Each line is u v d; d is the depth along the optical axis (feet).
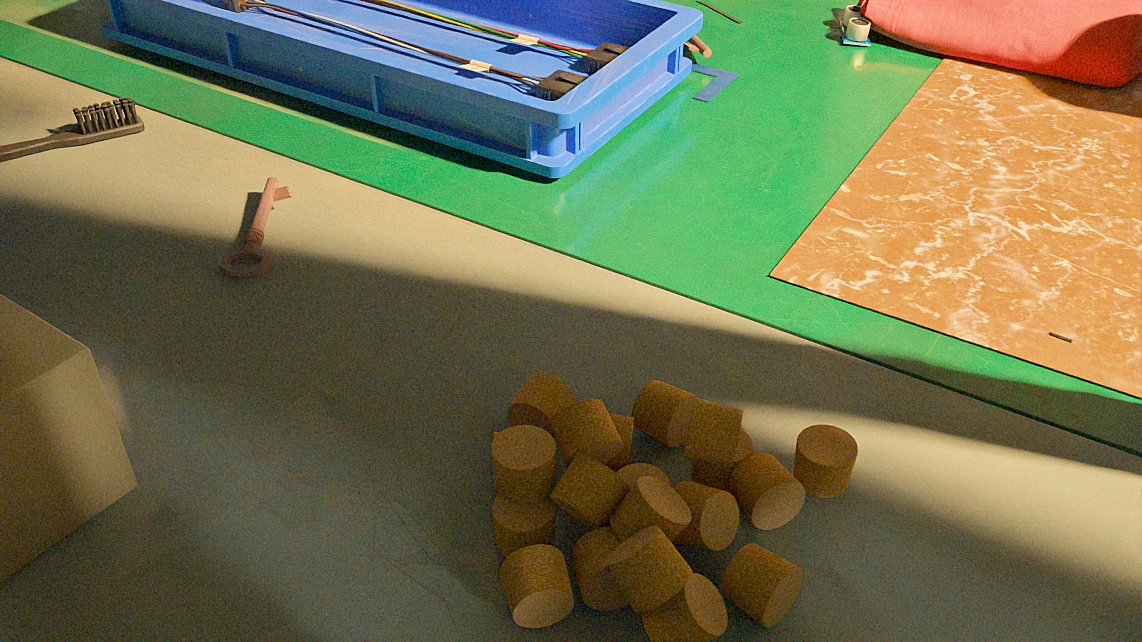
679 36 2.289
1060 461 1.506
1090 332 1.724
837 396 1.613
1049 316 1.757
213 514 1.426
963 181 2.100
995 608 1.308
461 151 2.203
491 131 2.134
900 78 2.479
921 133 2.257
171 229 1.975
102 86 2.440
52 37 2.657
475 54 2.518
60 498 1.361
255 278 1.852
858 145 2.225
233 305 1.791
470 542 1.388
